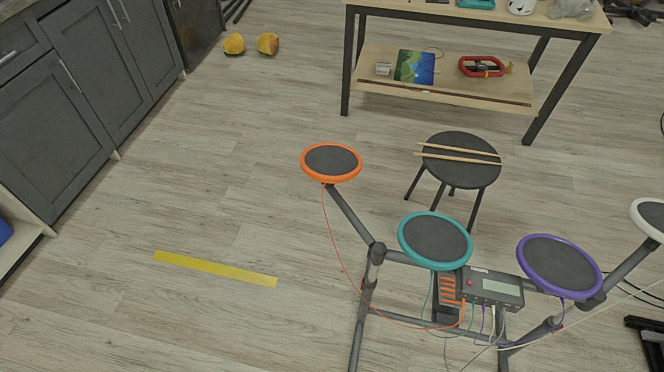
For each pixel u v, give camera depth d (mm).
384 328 1456
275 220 1783
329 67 2632
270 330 1448
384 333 1444
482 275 886
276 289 1557
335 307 1509
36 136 1506
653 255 1676
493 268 1628
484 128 2225
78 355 1383
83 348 1399
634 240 1726
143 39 2018
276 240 1711
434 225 951
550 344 1422
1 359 1372
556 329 1066
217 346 1408
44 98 1509
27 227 1621
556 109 2347
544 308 1513
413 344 1418
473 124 2247
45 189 1593
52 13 1474
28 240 1578
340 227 1760
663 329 1412
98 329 1445
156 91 2200
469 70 2239
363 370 1358
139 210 1814
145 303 1514
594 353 1402
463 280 877
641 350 1411
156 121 2242
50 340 1417
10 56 1298
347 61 1982
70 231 1733
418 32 2964
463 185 1373
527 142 2110
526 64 2286
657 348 1367
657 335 1376
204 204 1841
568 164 2038
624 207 1850
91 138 1790
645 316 1495
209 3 2596
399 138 2162
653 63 2699
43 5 1444
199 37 2551
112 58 1826
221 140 2139
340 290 1556
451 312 1488
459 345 1417
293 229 1750
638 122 2272
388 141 2145
